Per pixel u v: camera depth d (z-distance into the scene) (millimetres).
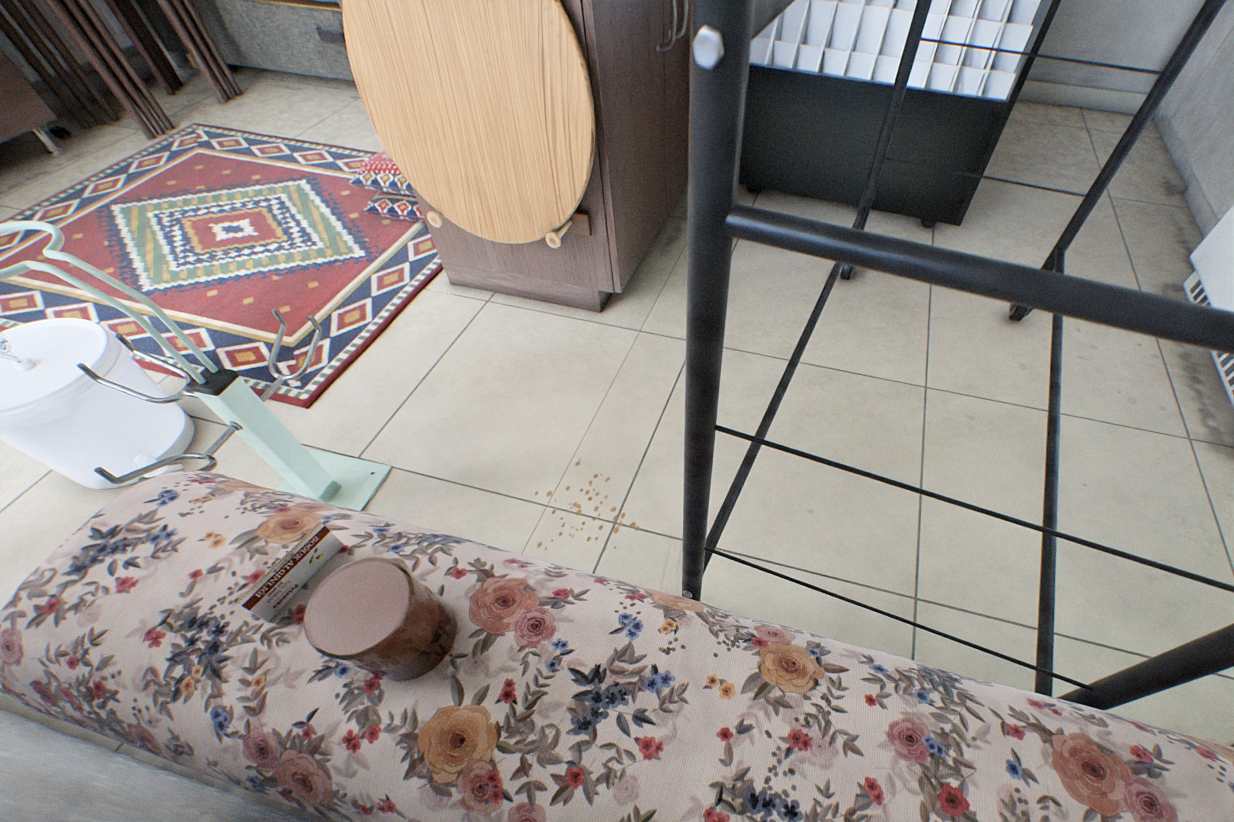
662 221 1526
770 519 1052
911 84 1427
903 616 941
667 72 1288
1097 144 2046
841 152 1538
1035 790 388
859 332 1384
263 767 421
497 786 388
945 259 278
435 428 1174
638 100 1163
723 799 380
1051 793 387
